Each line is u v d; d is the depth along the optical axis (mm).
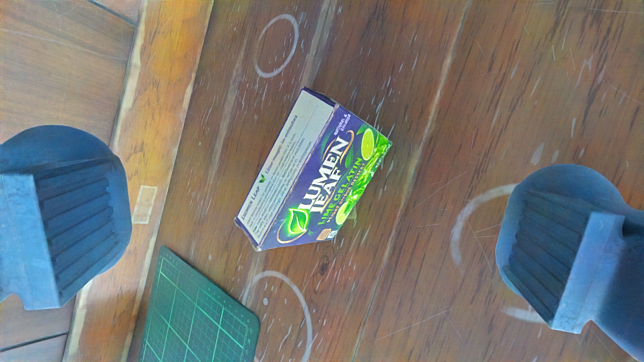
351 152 137
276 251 221
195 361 271
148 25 286
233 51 293
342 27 204
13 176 57
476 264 135
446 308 141
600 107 114
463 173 143
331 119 111
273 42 252
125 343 366
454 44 153
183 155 338
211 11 333
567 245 71
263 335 220
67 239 68
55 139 76
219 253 269
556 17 126
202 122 318
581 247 67
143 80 296
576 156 117
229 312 246
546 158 123
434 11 162
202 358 264
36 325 299
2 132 240
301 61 227
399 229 161
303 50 227
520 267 91
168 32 302
